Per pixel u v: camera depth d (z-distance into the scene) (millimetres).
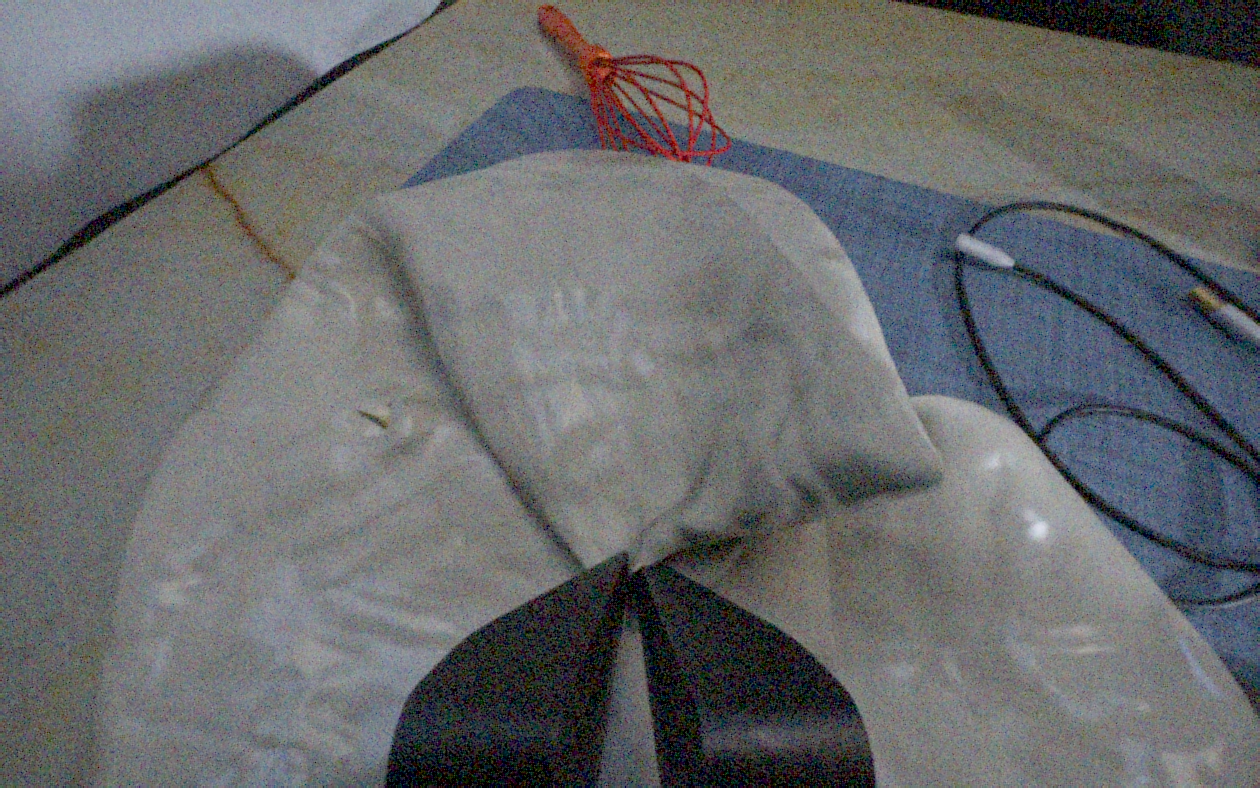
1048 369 244
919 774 118
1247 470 215
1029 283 275
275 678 131
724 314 142
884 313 262
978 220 303
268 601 138
